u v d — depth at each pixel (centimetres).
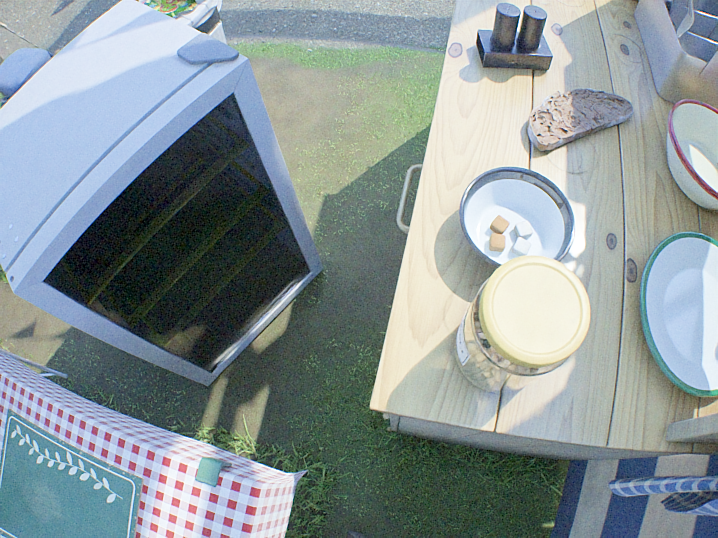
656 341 43.7
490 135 55.1
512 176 48.9
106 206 60.2
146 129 59.5
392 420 78.4
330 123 161.4
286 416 129.5
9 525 51.3
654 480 42.6
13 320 144.1
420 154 155.1
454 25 62.3
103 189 57.7
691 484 35.8
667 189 51.7
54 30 209.3
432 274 49.6
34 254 54.3
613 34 61.8
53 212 57.3
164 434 66.3
